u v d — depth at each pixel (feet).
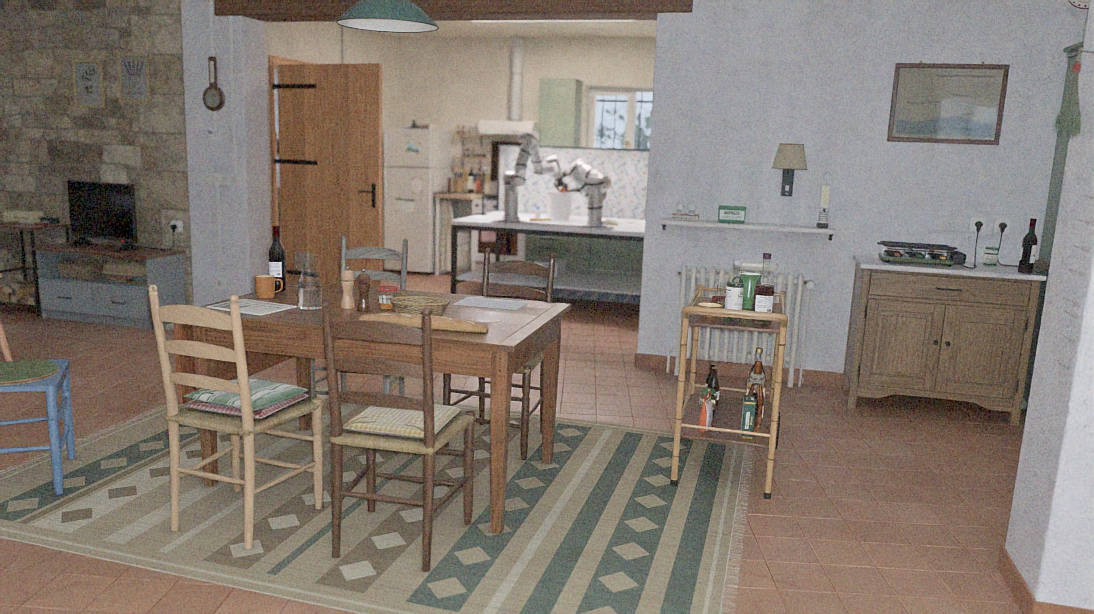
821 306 17.376
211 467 11.387
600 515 10.996
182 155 20.822
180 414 9.898
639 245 28.125
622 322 23.323
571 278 25.822
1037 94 15.630
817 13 16.391
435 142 29.609
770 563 9.884
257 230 21.092
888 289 15.567
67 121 21.571
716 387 13.219
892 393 15.900
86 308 20.726
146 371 16.861
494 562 9.656
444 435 9.540
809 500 11.734
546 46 29.651
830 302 17.313
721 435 11.935
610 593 9.072
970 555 10.248
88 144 21.587
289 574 9.218
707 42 17.037
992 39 15.666
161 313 9.487
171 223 21.131
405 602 8.746
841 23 16.309
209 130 20.397
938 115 16.116
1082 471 8.303
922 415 15.821
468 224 24.445
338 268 23.409
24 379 10.790
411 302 11.321
